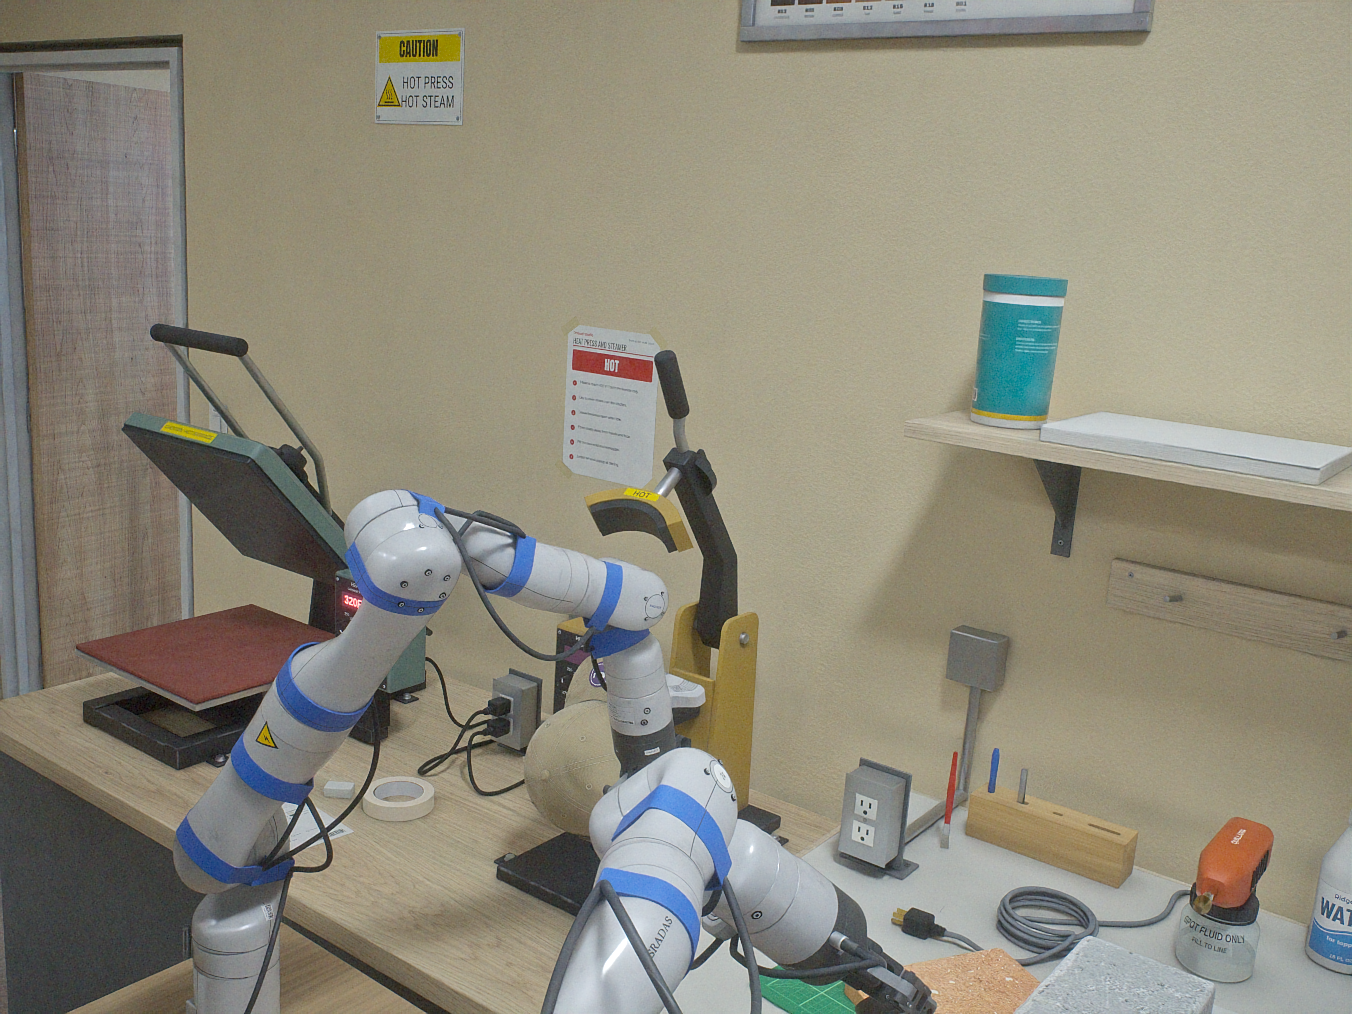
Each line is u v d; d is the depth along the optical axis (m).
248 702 2.417
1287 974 1.617
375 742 1.377
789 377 2.146
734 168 2.152
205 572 3.254
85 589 4.115
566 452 2.466
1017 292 1.698
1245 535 1.749
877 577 2.099
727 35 2.124
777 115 2.089
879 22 1.943
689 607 2.070
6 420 3.830
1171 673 1.836
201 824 1.348
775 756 2.273
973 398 1.779
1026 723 1.979
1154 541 1.824
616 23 2.255
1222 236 1.714
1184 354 1.764
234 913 1.408
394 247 2.672
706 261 2.212
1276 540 1.727
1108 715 1.900
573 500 2.473
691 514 1.964
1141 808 1.890
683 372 2.274
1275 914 1.762
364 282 2.743
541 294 2.448
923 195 1.958
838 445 2.108
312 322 2.864
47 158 3.761
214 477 2.302
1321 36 1.612
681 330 2.264
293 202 2.845
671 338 2.280
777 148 2.098
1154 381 1.793
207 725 2.391
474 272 2.545
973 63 1.883
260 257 2.942
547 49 2.355
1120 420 1.744
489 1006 1.614
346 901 1.830
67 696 2.481
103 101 3.889
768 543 2.218
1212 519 1.772
